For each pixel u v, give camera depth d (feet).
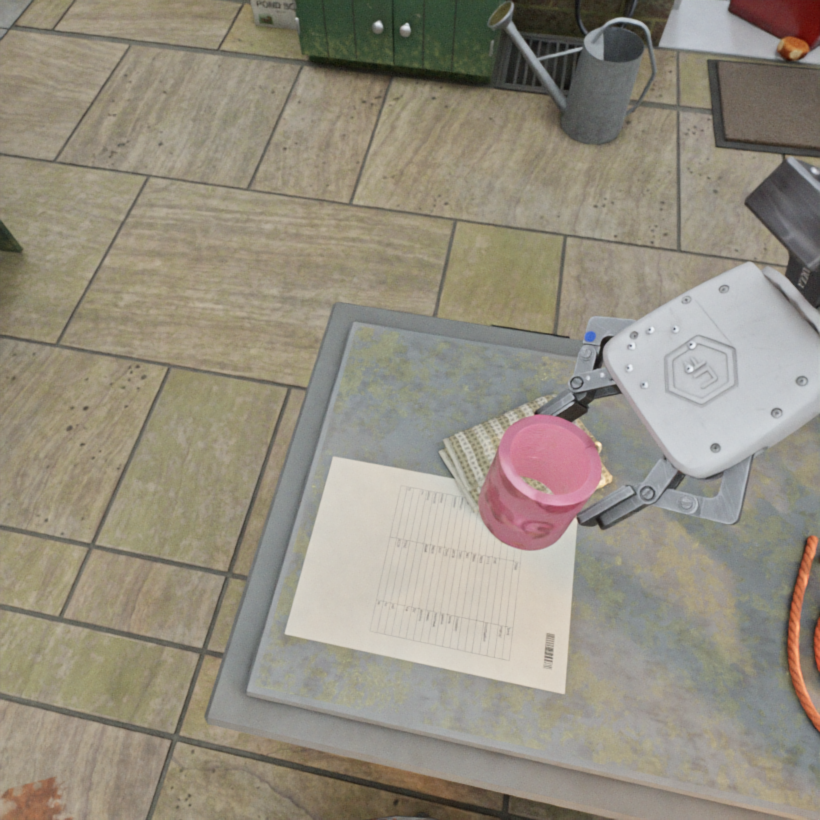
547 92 6.379
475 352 2.699
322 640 2.146
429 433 2.518
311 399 2.656
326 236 5.496
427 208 5.646
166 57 6.709
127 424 4.640
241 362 4.888
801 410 1.070
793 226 0.800
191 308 5.137
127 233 5.528
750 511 2.353
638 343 1.231
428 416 2.555
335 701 2.060
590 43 5.456
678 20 6.954
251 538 4.227
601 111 5.715
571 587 2.225
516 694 2.067
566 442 1.330
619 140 6.048
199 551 4.189
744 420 1.102
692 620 2.173
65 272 5.327
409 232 5.511
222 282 5.263
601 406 2.571
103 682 3.809
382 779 3.563
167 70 6.605
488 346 2.713
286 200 5.704
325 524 2.340
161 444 4.562
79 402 4.731
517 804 3.502
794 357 1.076
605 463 2.452
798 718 2.028
